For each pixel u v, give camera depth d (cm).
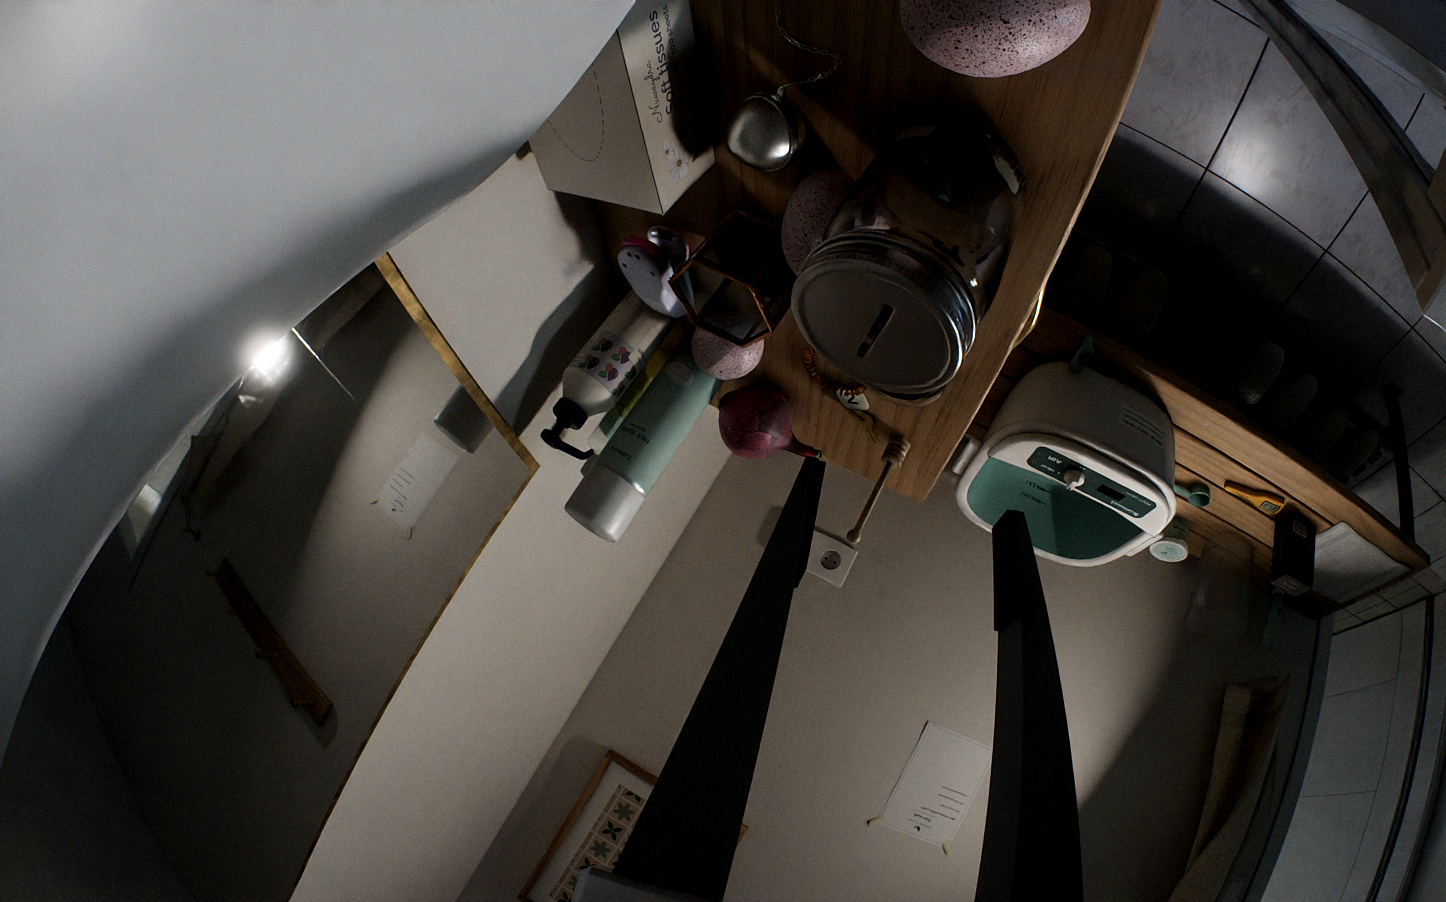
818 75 27.0
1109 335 108.8
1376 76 37.6
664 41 26.0
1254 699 80.8
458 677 55.9
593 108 28.2
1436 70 21.7
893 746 90.9
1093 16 16.9
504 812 82.0
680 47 27.4
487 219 36.5
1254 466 72.7
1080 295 100.7
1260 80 57.0
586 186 34.6
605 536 47.5
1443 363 58.4
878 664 98.2
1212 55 60.1
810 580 106.2
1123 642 96.4
